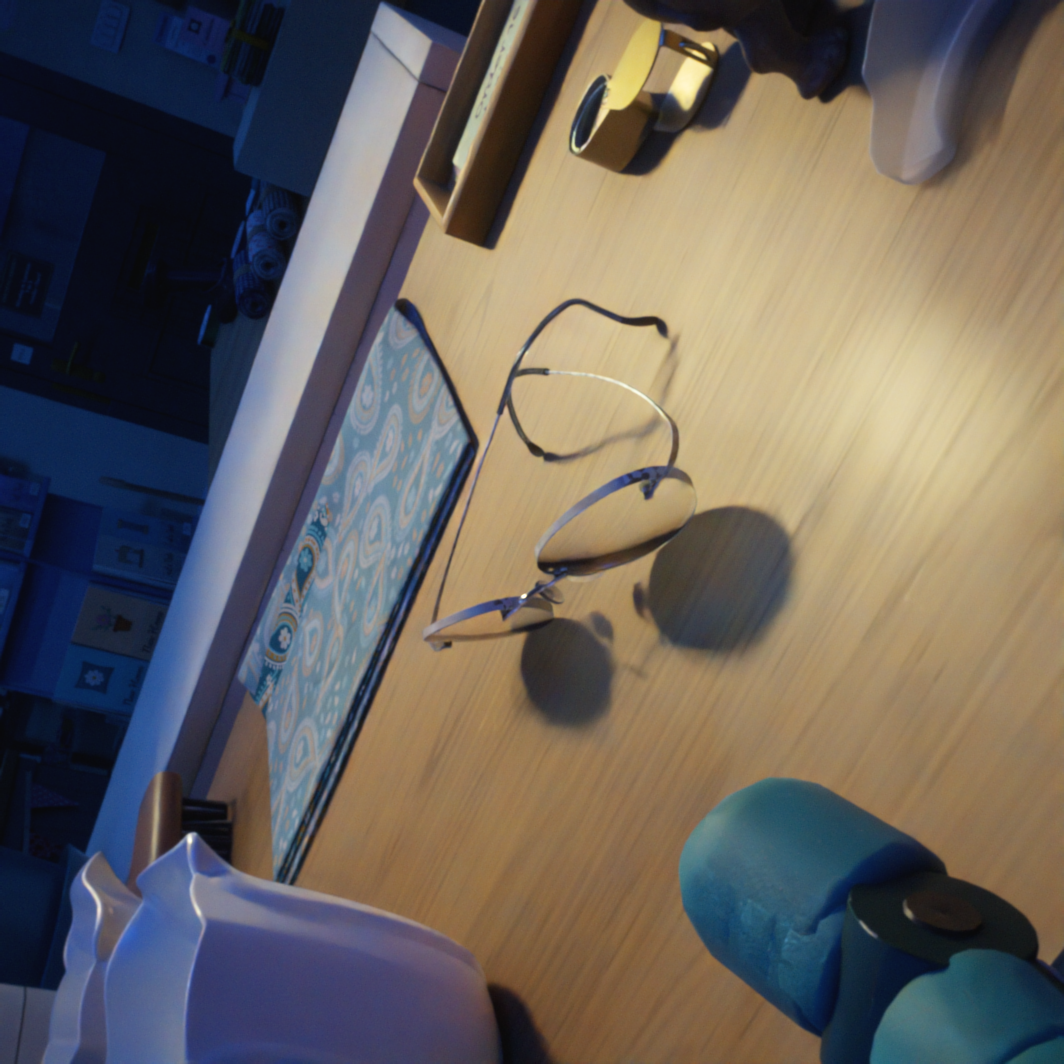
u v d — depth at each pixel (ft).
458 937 1.080
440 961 0.931
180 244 13.455
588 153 1.179
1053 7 0.676
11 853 2.972
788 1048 0.649
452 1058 0.875
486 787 1.113
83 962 1.482
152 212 13.235
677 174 1.088
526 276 1.398
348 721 1.538
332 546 1.854
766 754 0.739
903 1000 0.334
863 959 0.351
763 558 0.799
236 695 2.402
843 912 0.370
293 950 0.853
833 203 0.836
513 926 0.987
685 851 0.427
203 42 11.978
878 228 0.778
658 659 0.890
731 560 0.835
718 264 0.969
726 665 0.805
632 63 1.094
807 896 0.378
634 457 1.015
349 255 2.088
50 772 12.725
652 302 1.064
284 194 5.803
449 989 0.909
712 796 0.779
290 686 1.862
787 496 0.793
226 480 2.732
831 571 0.729
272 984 0.831
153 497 14.720
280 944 0.851
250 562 2.279
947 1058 0.312
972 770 0.584
